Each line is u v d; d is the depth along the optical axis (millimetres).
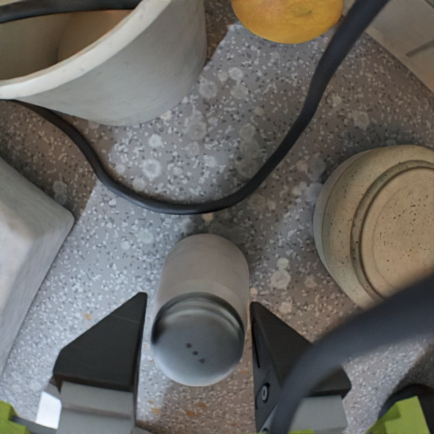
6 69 145
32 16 121
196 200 241
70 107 145
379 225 181
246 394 259
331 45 101
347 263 188
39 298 254
